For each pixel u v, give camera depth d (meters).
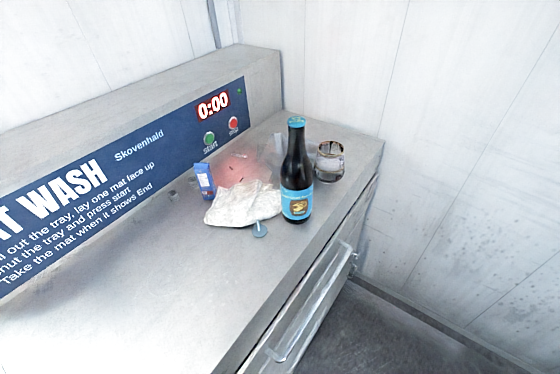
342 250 0.912
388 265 1.289
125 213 0.654
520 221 0.798
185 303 0.497
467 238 0.941
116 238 0.617
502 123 0.683
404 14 0.672
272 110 1.004
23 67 0.572
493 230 0.866
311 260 0.663
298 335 0.606
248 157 0.827
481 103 0.684
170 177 0.728
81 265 0.567
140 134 0.609
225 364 0.453
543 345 1.017
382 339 1.256
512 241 0.850
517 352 1.119
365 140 0.867
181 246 0.593
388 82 0.793
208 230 0.624
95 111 0.618
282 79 1.017
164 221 0.650
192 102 0.694
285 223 0.629
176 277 0.538
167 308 0.492
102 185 0.581
